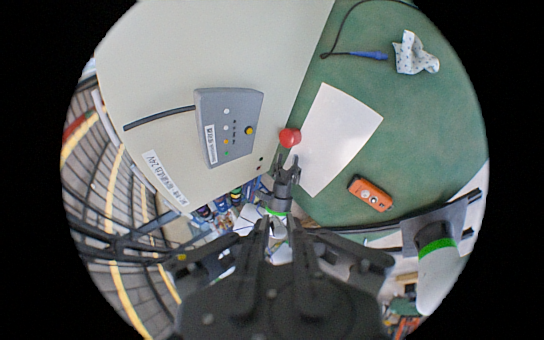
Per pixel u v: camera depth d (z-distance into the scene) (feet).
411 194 0.538
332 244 0.174
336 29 0.434
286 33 0.447
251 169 1.585
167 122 0.427
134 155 0.331
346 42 0.471
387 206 0.704
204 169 0.914
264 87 0.766
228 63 0.447
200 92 0.381
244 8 0.193
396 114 0.499
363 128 0.772
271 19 0.313
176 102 0.401
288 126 1.395
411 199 0.541
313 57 0.759
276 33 0.421
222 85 0.537
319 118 1.055
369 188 0.825
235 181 1.482
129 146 0.281
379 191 0.767
